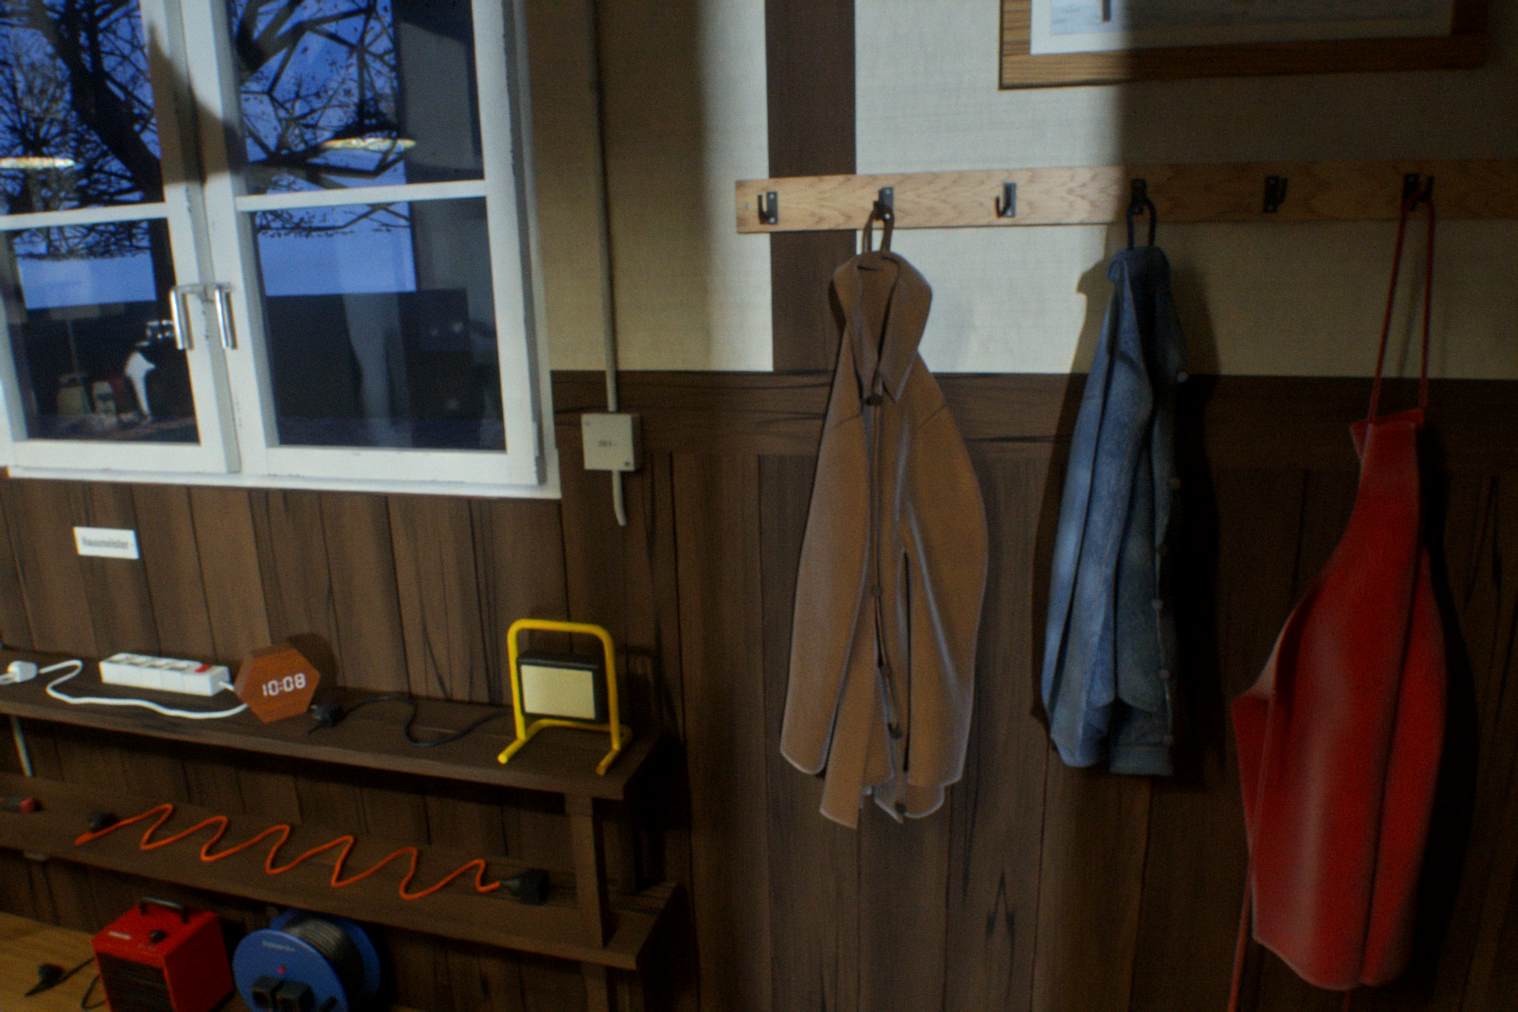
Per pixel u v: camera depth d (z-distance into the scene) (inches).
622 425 65.56
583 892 66.18
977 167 57.65
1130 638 55.28
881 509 58.21
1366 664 54.17
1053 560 57.60
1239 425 57.36
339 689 79.58
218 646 81.87
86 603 84.88
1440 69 49.96
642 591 70.18
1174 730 56.10
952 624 62.25
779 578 67.23
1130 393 53.47
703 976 77.16
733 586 68.27
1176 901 65.54
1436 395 54.22
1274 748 60.84
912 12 56.47
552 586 72.01
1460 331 53.13
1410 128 51.42
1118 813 65.14
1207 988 66.49
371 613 76.78
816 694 61.57
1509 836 58.92
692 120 61.22
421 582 74.89
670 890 73.04
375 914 71.21
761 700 69.86
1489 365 53.15
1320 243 53.94
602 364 66.72
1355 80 51.56
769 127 60.02
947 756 60.00
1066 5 53.78
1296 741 59.69
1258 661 60.37
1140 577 54.83
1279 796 61.09
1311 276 54.46
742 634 68.99
